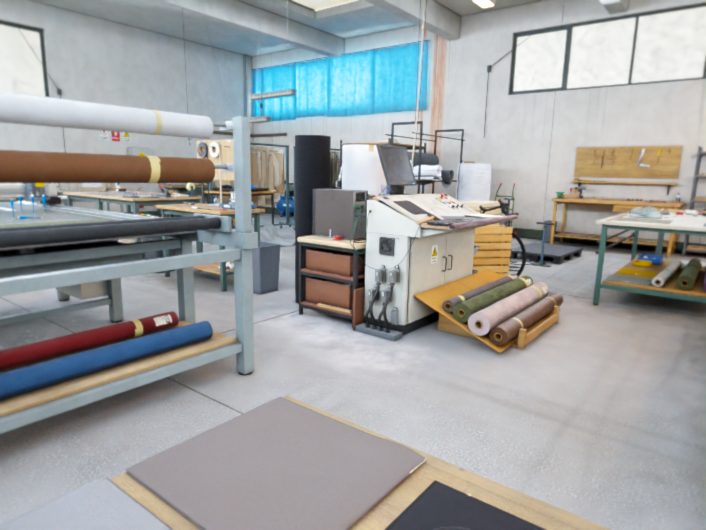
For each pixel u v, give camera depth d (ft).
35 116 6.768
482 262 17.857
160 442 7.494
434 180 31.026
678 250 28.162
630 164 28.996
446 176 30.932
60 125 7.110
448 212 13.648
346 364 10.706
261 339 12.190
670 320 14.576
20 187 14.389
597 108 29.711
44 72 34.095
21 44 32.860
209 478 2.467
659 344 12.429
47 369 7.467
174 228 8.844
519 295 13.377
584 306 15.967
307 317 14.122
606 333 13.225
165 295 16.263
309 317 14.126
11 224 10.494
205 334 9.634
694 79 26.836
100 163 7.504
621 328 13.696
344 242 13.089
